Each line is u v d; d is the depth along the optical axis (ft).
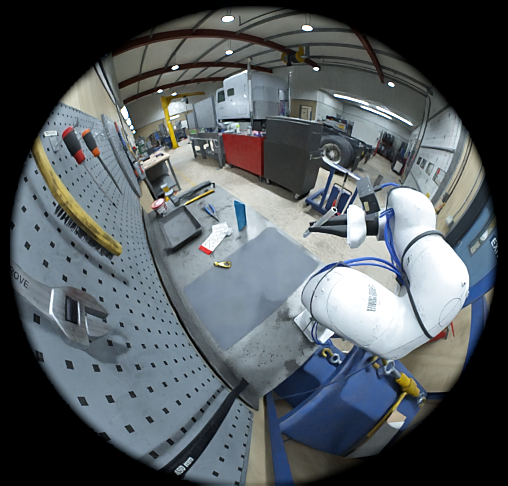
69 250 0.267
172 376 0.485
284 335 1.525
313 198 7.047
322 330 1.305
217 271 2.076
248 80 7.617
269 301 1.790
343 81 8.267
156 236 2.587
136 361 0.356
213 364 1.098
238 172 10.073
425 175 3.800
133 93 8.138
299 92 16.015
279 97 11.178
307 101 16.846
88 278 0.363
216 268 2.106
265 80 8.482
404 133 11.683
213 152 11.682
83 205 0.460
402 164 12.058
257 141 6.577
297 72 11.669
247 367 1.302
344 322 0.344
